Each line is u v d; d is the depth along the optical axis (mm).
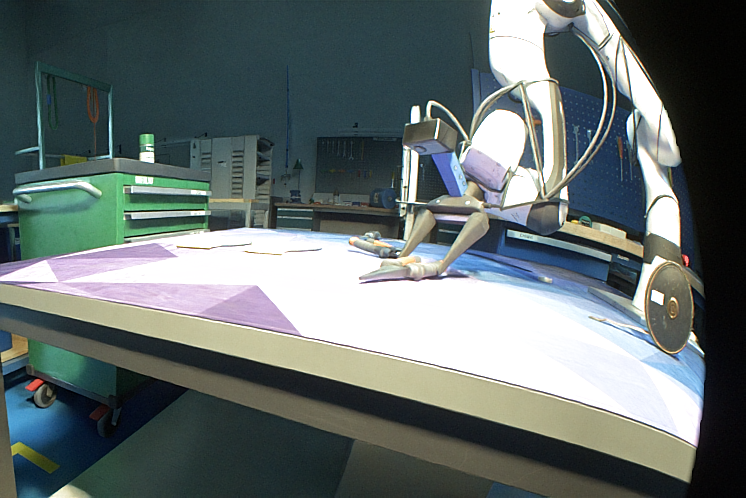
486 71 2611
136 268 519
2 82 7644
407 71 3391
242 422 1007
